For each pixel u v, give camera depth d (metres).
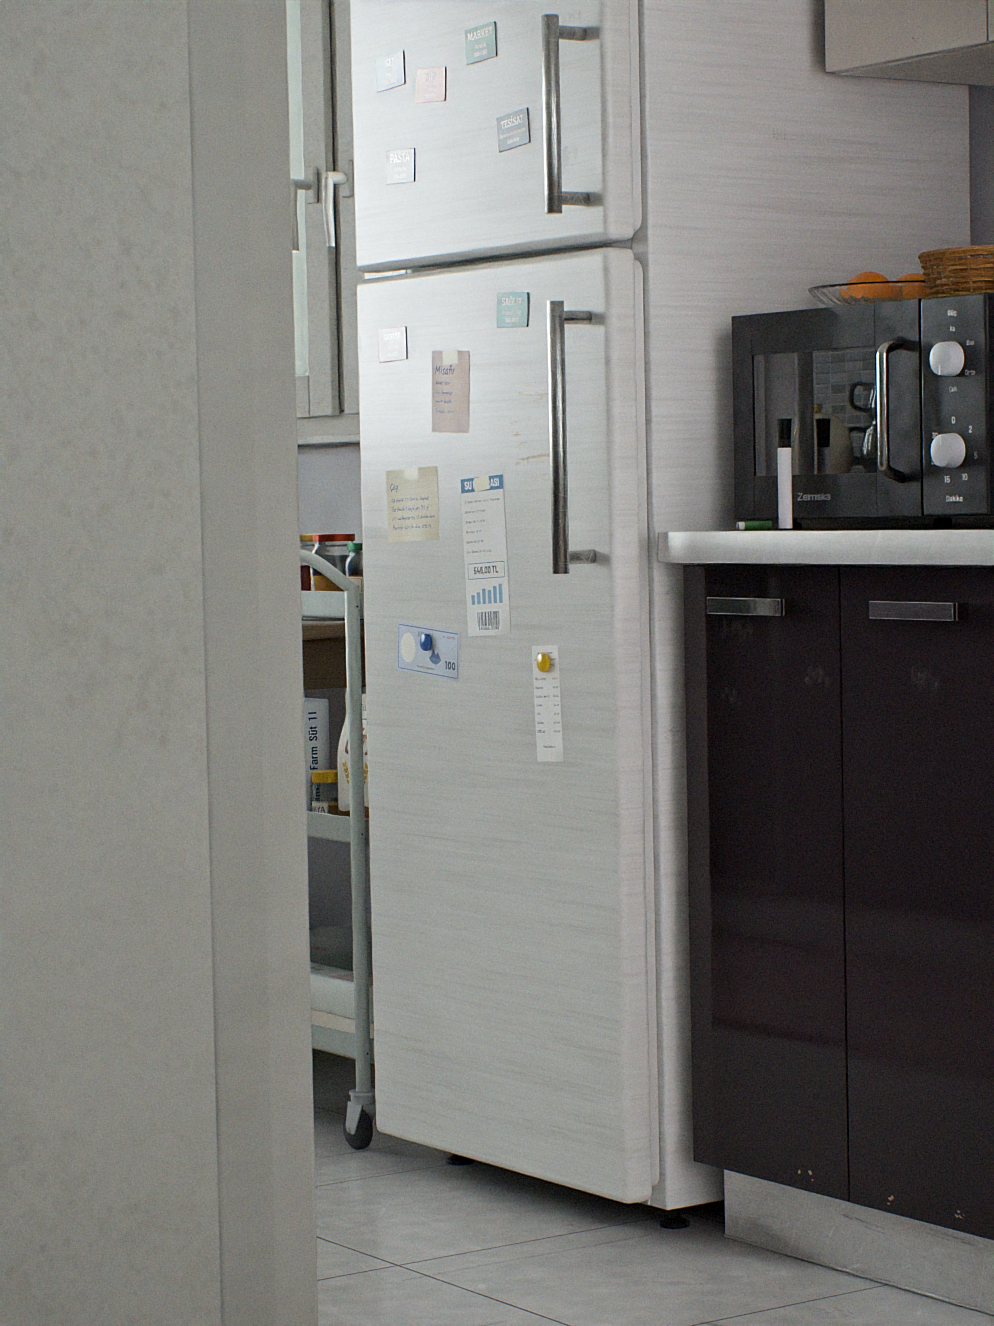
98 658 1.291
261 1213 1.344
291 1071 1.352
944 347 3.601
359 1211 4.196
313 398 5.771
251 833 1.335
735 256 4.020
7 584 1.267
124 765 1.299
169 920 1.314
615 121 3.906
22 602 1.271
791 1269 3.836
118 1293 1.306
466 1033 4.254
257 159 1.327
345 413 5.683
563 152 3.975
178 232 1.306
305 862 1.355
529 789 4.103
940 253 3.725
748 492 3.937
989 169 4.271
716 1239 3.998
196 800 1.319
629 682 3.946
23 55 1.264
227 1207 1.334
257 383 1.330
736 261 4.021
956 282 3.718
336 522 5.708
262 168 1.329
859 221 4.136
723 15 3.997
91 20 1.280
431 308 4.241
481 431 4.156
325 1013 4.706
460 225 4.174
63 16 1.273
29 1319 1.283
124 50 1.289
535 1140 4.130
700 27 3.977
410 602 4.318
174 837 1.314
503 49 4.073
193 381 1.312
